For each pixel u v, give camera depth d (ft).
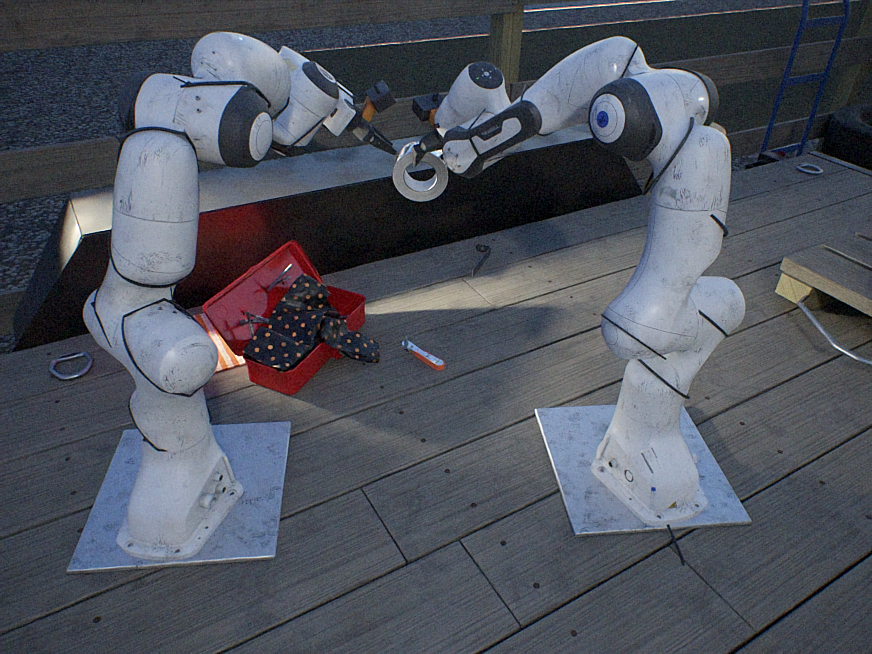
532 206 7.158
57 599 3.324
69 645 3.137
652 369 3.687
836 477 4.179
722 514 3.861
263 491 3.887
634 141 3.087
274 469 4.029
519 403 4.657
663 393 3.644
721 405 4.710
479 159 4.053
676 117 3.117
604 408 4.586
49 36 5.593
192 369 3.019
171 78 3.022
